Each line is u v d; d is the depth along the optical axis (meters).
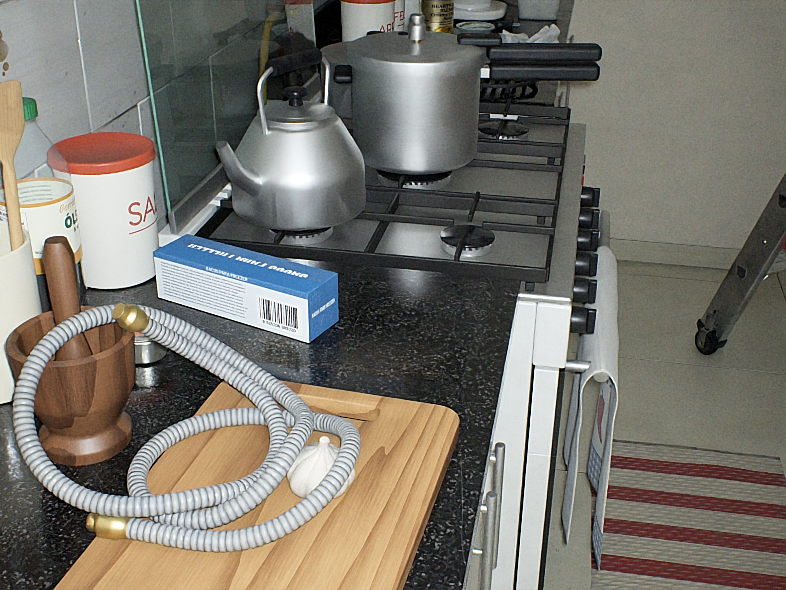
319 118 1.312
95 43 1.346
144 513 0.750
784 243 2.583
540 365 1.298
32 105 1.007
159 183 1.596
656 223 3.350
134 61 1.467
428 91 1.459
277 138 1.296
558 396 1.317
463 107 1.498
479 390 0.996
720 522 2.189
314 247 1.301
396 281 1.217
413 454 0.869
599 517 1.488
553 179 1.631
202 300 1.136
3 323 0.934
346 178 1.321
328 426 0.860
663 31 3.072
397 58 1.444
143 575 0.732
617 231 3.389
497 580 1.473
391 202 1.447
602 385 1.618
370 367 1.035
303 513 0.750
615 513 2.213
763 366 2.797
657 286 3.247
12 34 1.150
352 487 0.827
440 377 1.018
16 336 0.862
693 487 2.298
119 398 0.866
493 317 1.136
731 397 2.652
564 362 1.290
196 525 0.764
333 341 1.083
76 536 0.797
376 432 0.898
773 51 3.035
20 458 0.889
